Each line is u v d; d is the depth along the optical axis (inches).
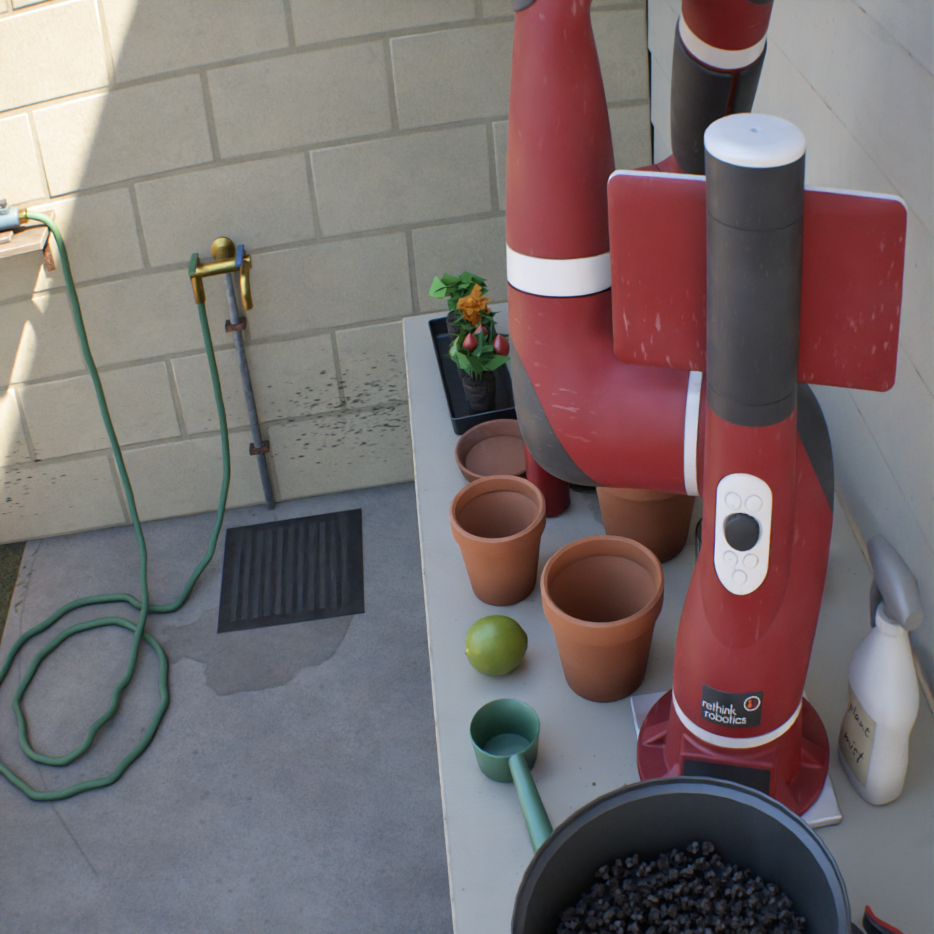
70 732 100.95
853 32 53.65
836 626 56.20
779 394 39.97
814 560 44.31
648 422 44.49
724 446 41.37
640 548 54.30
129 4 94.86
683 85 47.08
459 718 54.66
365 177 105.31
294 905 86.47
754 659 44.78
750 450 40.91
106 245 105.90
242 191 104.80
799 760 49.24
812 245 38.68
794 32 62.07
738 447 41.02
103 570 116.55
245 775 96.11
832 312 39.68
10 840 92.40
